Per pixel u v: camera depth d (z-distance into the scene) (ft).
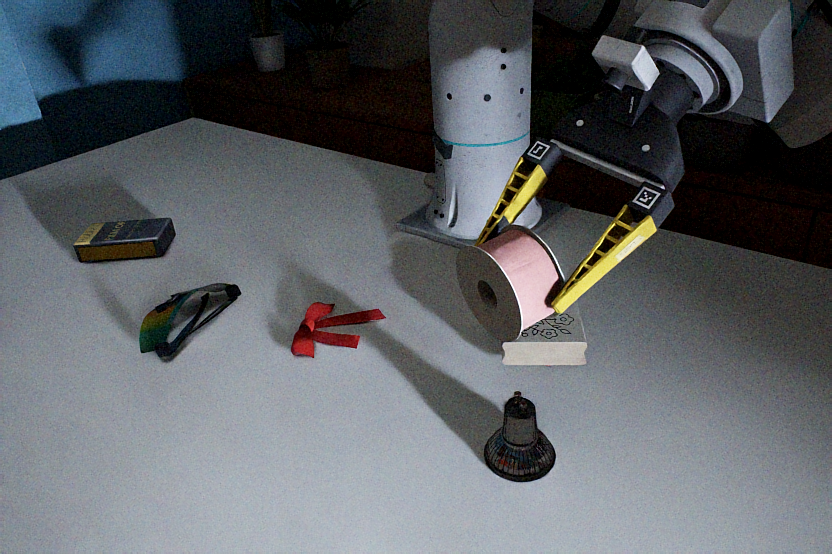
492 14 2.382
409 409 1.961
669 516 1.578
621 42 1.474
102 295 2.660
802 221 4.228
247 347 2.286
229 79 7.753
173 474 1.799
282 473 1.777
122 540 1.623
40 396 2.128
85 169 3.970
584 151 1.693
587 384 2.005
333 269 2.719
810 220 4.195
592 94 5.024
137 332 2.412
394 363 2.155
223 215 3.258
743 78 1.575
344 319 2.377
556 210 2.981
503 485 1.692
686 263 2.576
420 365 2.137
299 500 1.694
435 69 2.595
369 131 6.334
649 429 1.827
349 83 7.224
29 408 2.080
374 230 3.005
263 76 7.771
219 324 2.422
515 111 2.603
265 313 2.465
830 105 1.918
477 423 1.892
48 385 2.175
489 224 1.726
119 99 7.479
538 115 5.174
